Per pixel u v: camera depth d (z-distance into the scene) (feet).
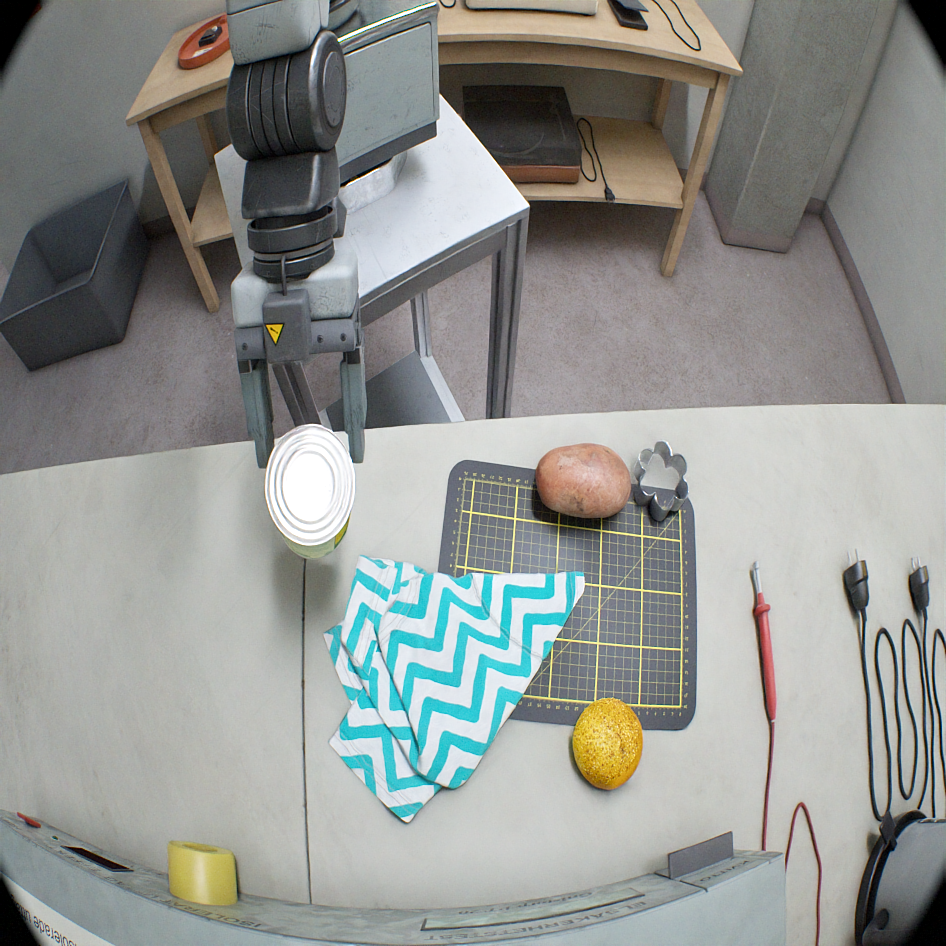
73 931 0.919
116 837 1.445
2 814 1.089
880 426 2.138
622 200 5.412
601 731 1.572
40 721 1.562
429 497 1.981
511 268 2.722
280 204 1.061
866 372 5.947
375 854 1.533
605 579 1.869
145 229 6.460
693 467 2.036
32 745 1.514
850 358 6.014
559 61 4.156
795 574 1.872
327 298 1.179
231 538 1.909
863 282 6.185
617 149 5.725
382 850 1.539
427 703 1.646
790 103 4.690
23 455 5.335
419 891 1.492
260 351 1.212
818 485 2.014
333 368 5.736
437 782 1.574
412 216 2.429
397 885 1.497
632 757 1.557
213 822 1.527
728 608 1.831
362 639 1.744
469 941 1.078
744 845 1.507
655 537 1.924
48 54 3.685
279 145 1.016
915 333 5.077
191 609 1.803
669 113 6.017
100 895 0.995
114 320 5.661
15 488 1.955
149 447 5.385
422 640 1.714
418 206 2.454
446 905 1.476
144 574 1.841
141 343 5.927
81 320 5.408
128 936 0.964
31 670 1.638
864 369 5.964
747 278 6.388
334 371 5.722
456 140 2.650
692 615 1.817
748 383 5.768
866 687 1.668
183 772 1.581
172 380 5.707
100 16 3.727
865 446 2.092
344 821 1.568
